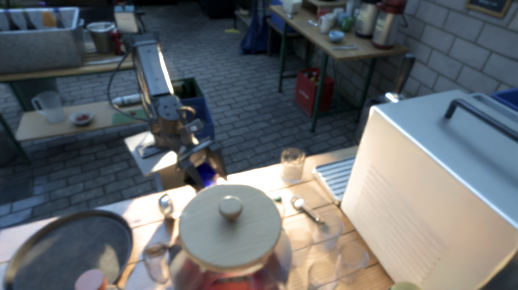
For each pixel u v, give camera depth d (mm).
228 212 397
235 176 1098
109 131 2492
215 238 398
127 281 784
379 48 2121
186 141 748
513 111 1180
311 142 2523
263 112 2829
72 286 764
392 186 737
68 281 773
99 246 852
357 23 2275
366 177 824
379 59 2545
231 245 392
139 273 802
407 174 684
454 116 732
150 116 1033
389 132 712
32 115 2267
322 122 2755
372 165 794
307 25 2412
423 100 784
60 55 1829
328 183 1063
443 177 595
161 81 841
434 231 641
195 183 757
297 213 984
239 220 421
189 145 758
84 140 2388
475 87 1839
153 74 843
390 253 793
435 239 643
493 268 535
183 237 400
